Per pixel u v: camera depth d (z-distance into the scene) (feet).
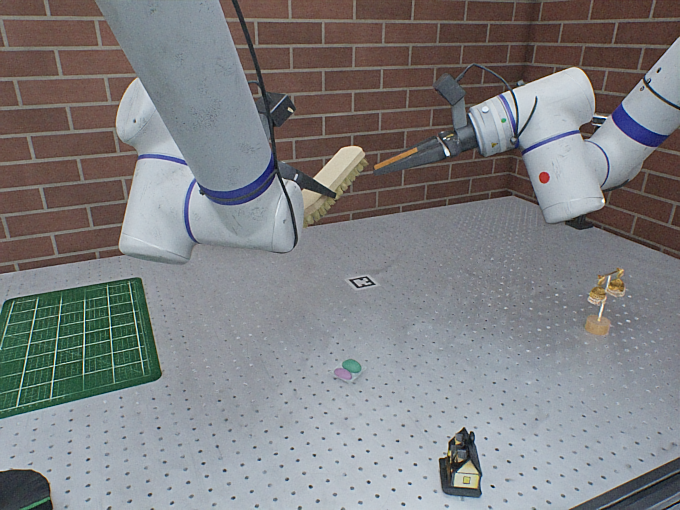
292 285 4.052
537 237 4.996
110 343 3.275
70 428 2.581
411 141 5.692
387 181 5.757
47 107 4.133
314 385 2.896
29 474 2.303
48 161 4.280
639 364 3.080
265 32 4.616
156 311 3.667
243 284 4.061
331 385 2.896
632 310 3.686
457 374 2.990
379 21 5.022
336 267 4.356
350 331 3.421
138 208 2.246
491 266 4.375
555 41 5.501
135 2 1.283
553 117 2.769
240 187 1.908
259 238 2.162
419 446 2.475
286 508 2.147
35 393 2.820
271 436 2.530
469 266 4.375
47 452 2.433
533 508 2.157
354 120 5.307
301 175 2.733
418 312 3.654
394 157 3.176
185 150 1.765
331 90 5.081
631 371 3.029
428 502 2.174
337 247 4.763
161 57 1.419
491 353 3.186
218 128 1.664
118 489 2.236
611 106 5.025
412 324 3.515
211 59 1.487
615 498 2.037
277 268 4.338
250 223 2.092
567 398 2.793
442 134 3.101
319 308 3.707
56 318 3.562
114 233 4.724
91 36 4.078
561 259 4.510
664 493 2.059
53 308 3.692
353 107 5.248
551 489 2.236
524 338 3.343
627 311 3.667
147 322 3.513
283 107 2.678
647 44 4.602
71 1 3.939
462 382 2.936
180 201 2.208
